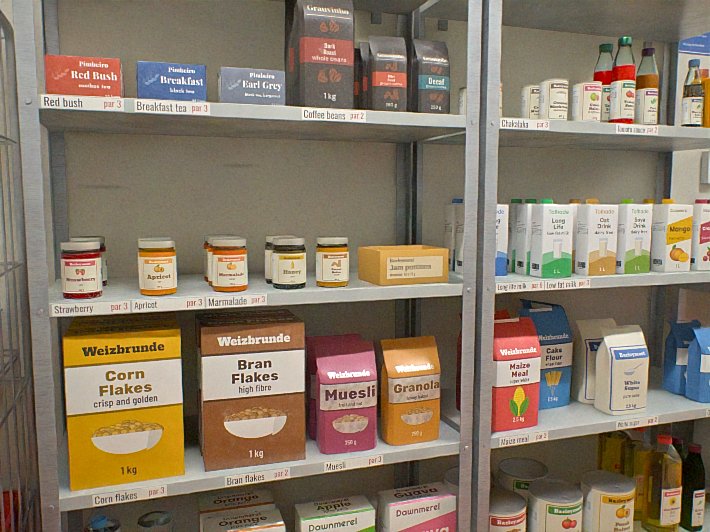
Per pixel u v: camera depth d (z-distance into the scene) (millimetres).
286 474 1455
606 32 2077
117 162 1681
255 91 1369
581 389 1914
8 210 1608
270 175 1819
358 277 1639
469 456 1612
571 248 1684
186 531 1847
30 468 1644
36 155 1216
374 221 1939
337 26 1415
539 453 2238
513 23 1973
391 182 1945
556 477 2274
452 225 1808
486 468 1633
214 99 1746
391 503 1612
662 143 1919
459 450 1604
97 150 1661
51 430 1277
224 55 1742
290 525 1953
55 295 1355
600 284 1696
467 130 1514
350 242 1921
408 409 1574
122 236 1704
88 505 1319
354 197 1910
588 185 2187
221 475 1409
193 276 1697
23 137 1205
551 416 1796
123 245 1707
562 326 1885
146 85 1297
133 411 1356
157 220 1729
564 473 2284
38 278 1240
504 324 1714
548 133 1638
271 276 1529
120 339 1332
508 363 1658
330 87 1425
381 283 1511
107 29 1639
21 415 1510
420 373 1580
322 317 1916
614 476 1944
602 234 1714
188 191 1748
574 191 2170
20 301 1597
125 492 1340
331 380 1508
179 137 1726
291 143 1829
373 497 2038
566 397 1885
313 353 1616
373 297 1482
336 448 1523
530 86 1708
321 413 1515
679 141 1854
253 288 1467
